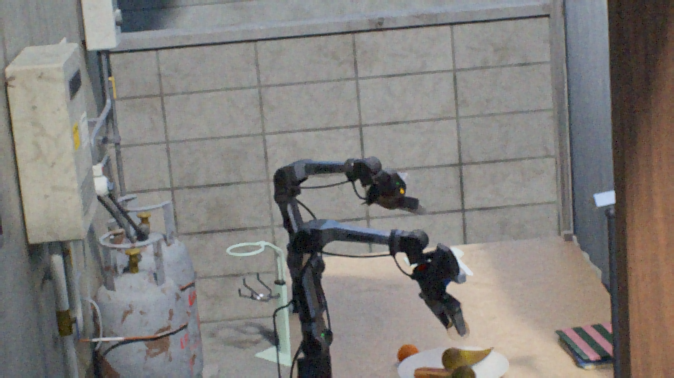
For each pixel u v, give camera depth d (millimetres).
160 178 6664
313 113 6609
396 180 4402
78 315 4939
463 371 3937
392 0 9250
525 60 6574
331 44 6537
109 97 6145
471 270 4923
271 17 9258
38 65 4469
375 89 6589
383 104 6606
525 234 6766
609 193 3543
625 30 2772
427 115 6623
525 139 6660
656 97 2803
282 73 6563
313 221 4014
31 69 4466
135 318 5381
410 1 9254
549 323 4420
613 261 3582
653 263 2882
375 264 5058
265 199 6699
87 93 6138
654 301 2901
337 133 6633
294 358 4100
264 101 6591
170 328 5435
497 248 5116
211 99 6583
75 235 4593
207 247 6746
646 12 2764
